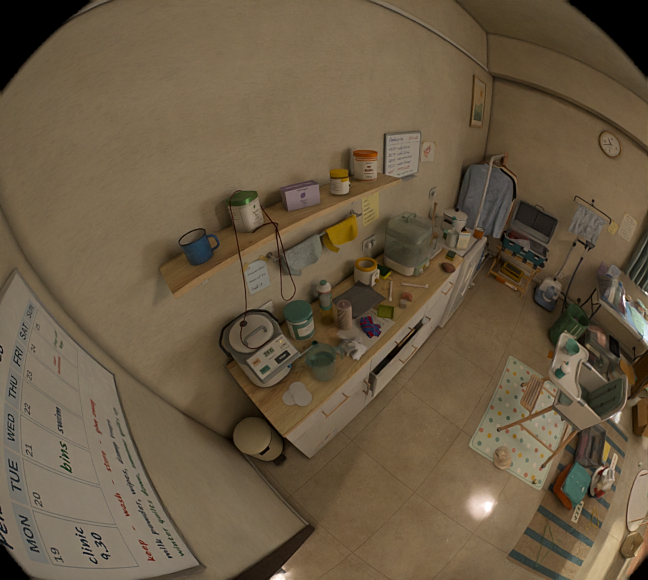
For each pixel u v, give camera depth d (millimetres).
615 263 1452
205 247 618
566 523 784
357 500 1340
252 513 772
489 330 2154
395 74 782
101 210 431
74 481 172
